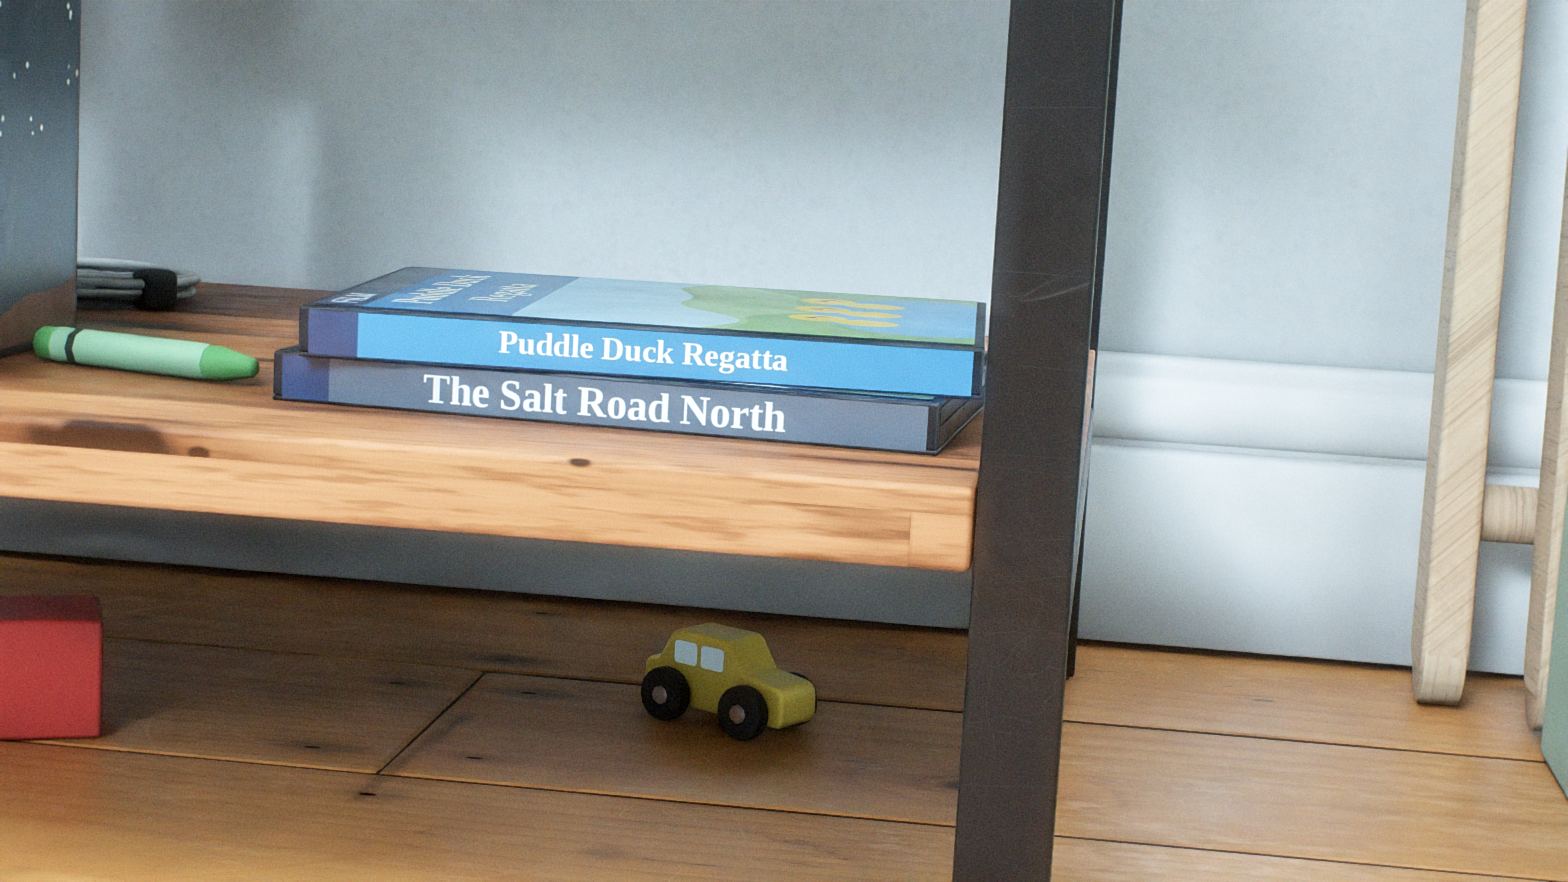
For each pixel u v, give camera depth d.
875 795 0.853
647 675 0.931
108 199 1.128
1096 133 0.647
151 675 0.955
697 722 0.933
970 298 1.085
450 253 1.111
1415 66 1.049
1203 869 0.794
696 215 1.095
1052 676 0.667
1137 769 0.903
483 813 0.811
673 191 1.095
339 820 0.796
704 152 1.091
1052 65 0.646
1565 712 0.902
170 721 0.895
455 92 1.101
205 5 1.110
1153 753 0.925
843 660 1.037
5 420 0.697
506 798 0.827
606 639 1.051
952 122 1.076
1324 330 1.068
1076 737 0.940
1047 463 0.660
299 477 0.688
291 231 1.119
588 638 1.051
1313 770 0.914
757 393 0.721
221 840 0.771
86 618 0.863
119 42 1.118
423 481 0.684
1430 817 0.864
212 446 0.690
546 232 1.105
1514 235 1.053
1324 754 0.936
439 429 0.712
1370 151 1.056
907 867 0.781
